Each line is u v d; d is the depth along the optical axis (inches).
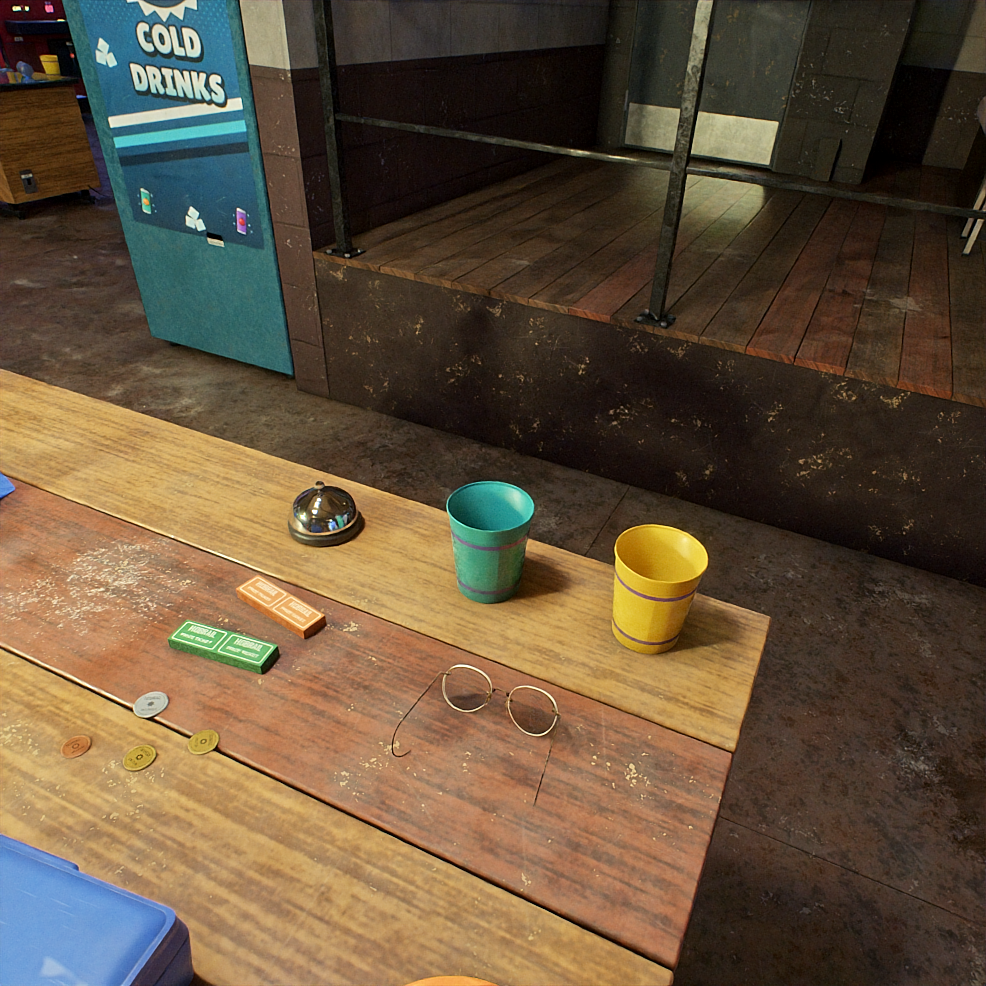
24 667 26.62
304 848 21.90
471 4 111.05
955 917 52.48
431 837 22.45
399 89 101.50
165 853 21.50
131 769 23.54
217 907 20.39
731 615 31.40
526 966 19.73
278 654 27.85
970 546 80.99
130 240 108.05
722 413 84.37
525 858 22.13
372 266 92.59
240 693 26.32
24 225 164.74
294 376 112.36
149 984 16.67
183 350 118.08
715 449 87.20
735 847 55.56
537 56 134.87
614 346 85.30
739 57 152.93
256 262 100.76
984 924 52.24
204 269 105.27
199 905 20.40
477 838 22.53
